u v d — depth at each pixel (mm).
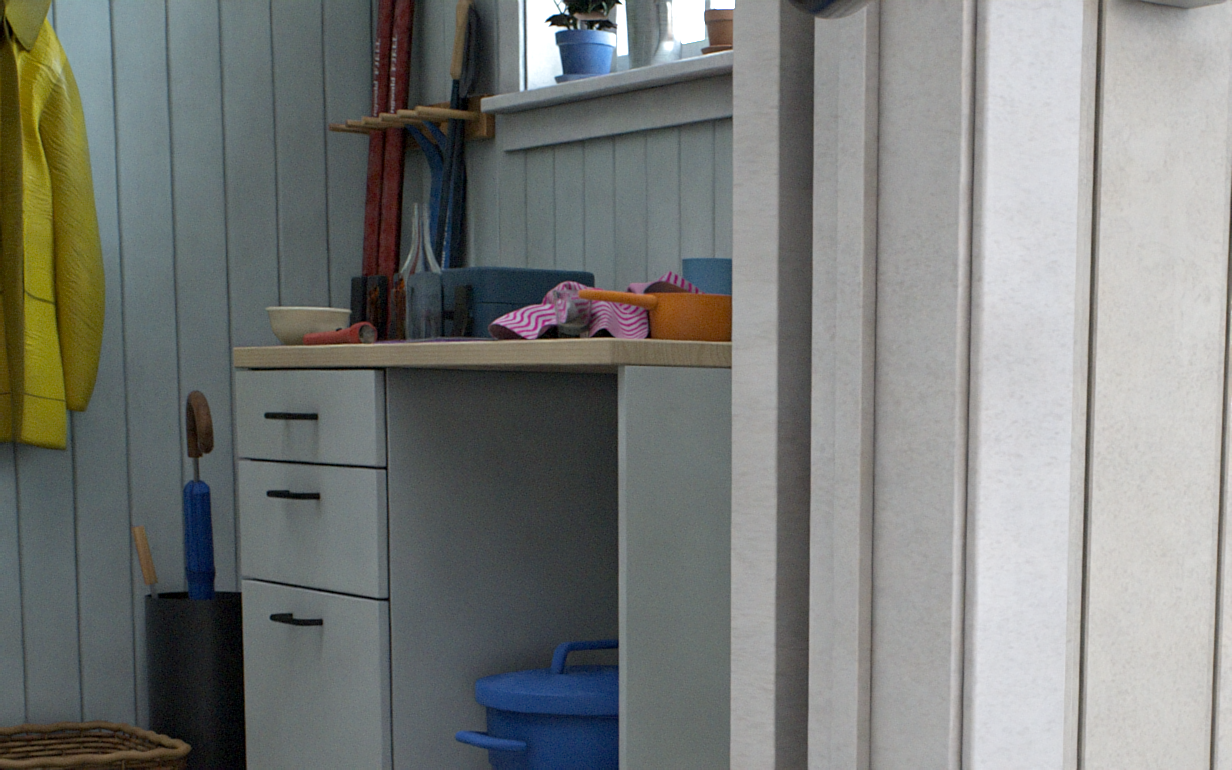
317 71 4302
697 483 2957
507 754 3351
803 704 1620
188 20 4154
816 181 1508
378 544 3413
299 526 3618
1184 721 1563
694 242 3582
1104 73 1451
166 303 4191
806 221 1571
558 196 3890
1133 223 1481
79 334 3999
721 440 2970
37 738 4120
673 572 2952
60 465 4117
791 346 1572
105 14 4069
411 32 4184
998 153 1395
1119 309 1483
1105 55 1450
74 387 4014
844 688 1507
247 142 4242
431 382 3428
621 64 3934
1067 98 1421
